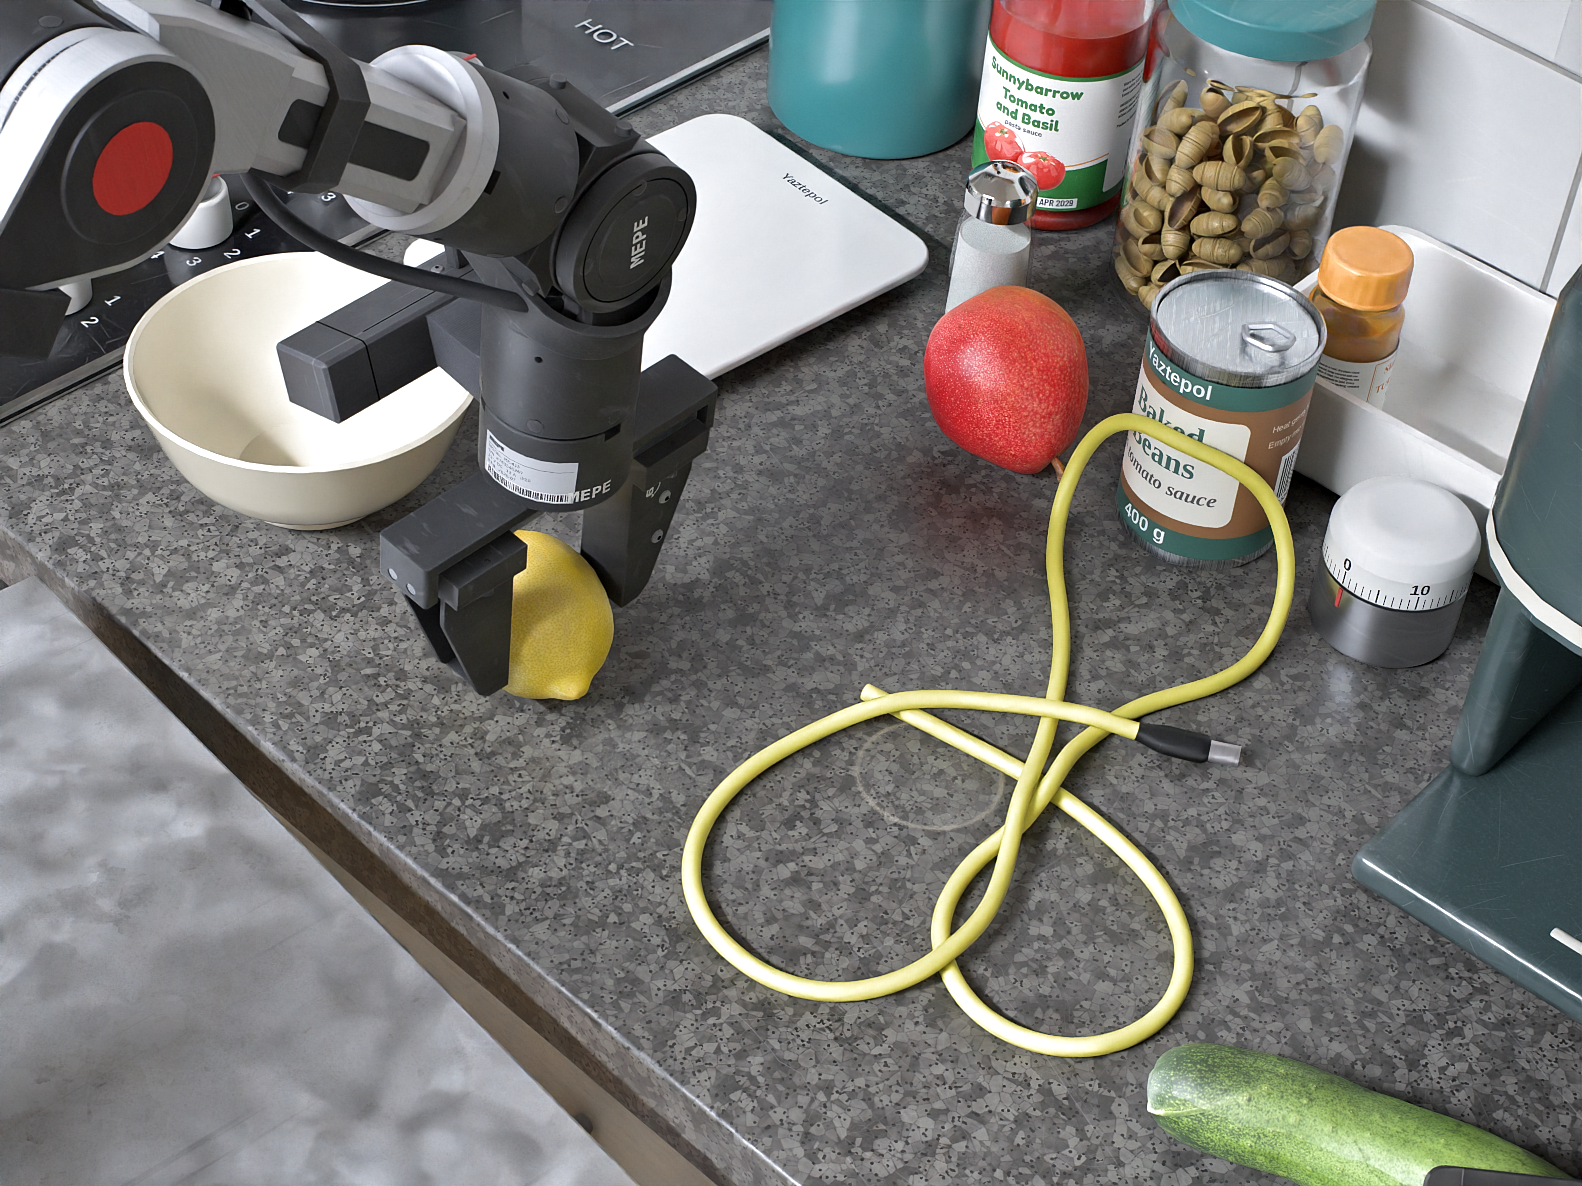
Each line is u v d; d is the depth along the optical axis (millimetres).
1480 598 1235
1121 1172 999
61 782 1068
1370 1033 1053
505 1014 1141
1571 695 1159
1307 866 1112
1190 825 1124
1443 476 1222
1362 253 1234
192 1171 945
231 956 1013
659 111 1466
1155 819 1125
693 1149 1026
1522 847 1095
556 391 1006
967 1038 1038
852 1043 1032
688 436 1101
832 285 1337
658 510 1127
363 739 1126
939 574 1221
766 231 1365
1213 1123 984
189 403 1226
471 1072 983
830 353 1329
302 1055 983
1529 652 1078
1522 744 1136
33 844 1045
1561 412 927
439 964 1162
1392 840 1092
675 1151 1092
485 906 1068
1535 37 1272
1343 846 1121
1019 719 1160
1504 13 1277
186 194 763
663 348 1293
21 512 1209
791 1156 994
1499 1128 1025
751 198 1384
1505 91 1296
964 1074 1026
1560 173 1296
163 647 1156
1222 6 1245
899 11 1386
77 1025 986
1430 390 1335
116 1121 958
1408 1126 971
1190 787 1139
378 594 1188
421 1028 995
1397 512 1176
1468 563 1169
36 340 744
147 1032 986
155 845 1048
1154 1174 1000
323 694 1143
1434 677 1196
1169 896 1086
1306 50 1246
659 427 1088
